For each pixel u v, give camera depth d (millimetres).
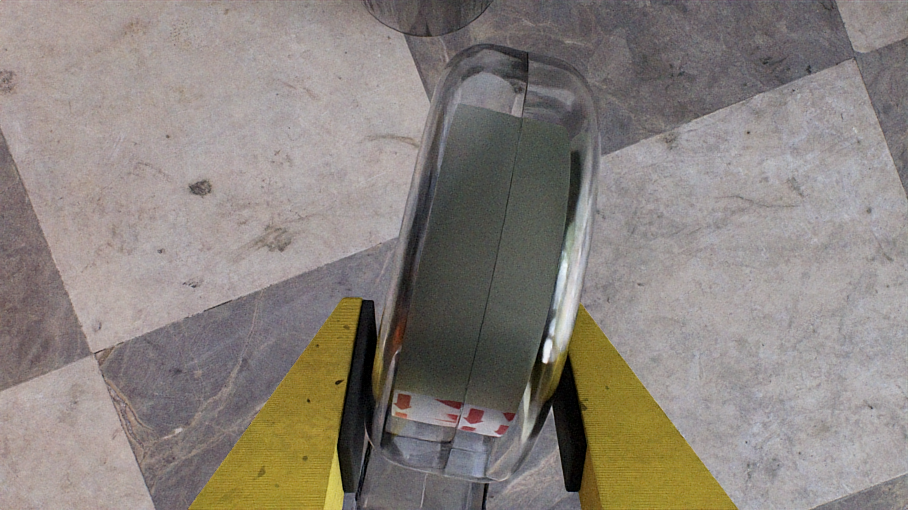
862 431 361
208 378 361
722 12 355
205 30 356
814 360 360
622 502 84
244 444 91
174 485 362
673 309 359
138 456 362
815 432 361
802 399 360
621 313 360
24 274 360
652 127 357
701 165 357
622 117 357
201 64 357
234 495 85
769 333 360
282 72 357
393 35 356
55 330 361
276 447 91
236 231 359
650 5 355
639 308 359
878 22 355
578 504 362
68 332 361
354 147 358
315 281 360
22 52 357
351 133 358
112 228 359
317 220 359
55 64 357
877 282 359
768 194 358
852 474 361
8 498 363
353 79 357
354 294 360
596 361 105
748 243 358
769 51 356
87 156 358
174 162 358
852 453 361
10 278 360
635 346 360
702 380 360
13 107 358
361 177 358
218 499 84
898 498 362
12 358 361
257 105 357
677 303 359
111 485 363
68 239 359
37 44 357
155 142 358
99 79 357
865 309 359
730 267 359
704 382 360
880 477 361
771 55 356
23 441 362
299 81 357
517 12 356
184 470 362
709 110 357
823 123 357
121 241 359
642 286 359
